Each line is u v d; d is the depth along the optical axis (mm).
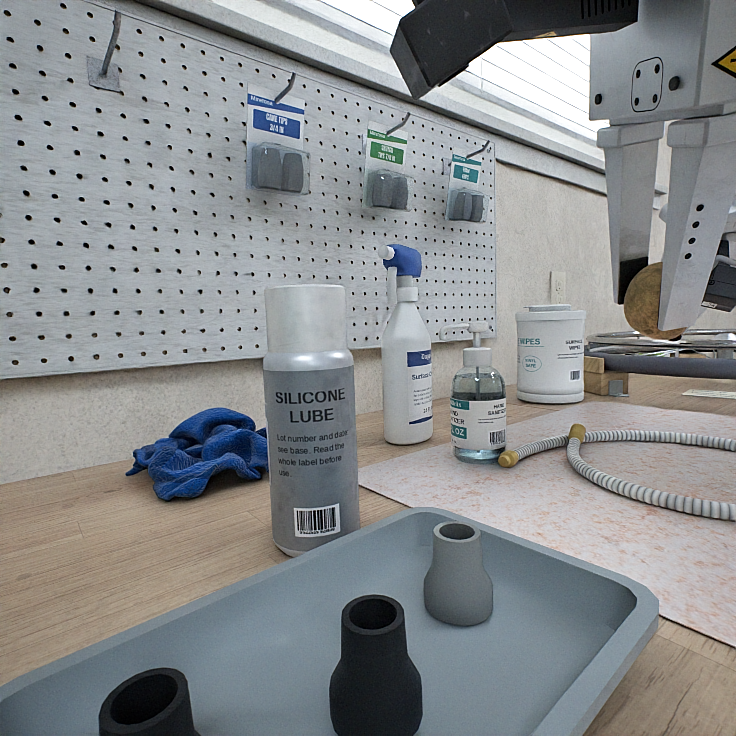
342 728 173
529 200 1121
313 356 303
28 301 502
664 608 250
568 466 487
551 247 1195
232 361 672
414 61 221
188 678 207
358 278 782
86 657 189
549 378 823
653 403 809
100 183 538
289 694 198
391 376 589
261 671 212
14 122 486
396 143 758
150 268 577
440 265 907
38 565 324
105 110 538
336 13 774
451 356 973
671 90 221
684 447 539
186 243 603
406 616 248
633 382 1053
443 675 206
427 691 197
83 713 183
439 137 886
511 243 1085
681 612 246
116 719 146
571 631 231
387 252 552
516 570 268
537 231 1150
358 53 822
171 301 595
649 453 521
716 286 563
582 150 1354
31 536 370
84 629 253
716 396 845
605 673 171
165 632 208
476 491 427
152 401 607
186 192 599
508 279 1085
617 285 328
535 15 226
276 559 320
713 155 224
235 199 641
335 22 798
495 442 498
